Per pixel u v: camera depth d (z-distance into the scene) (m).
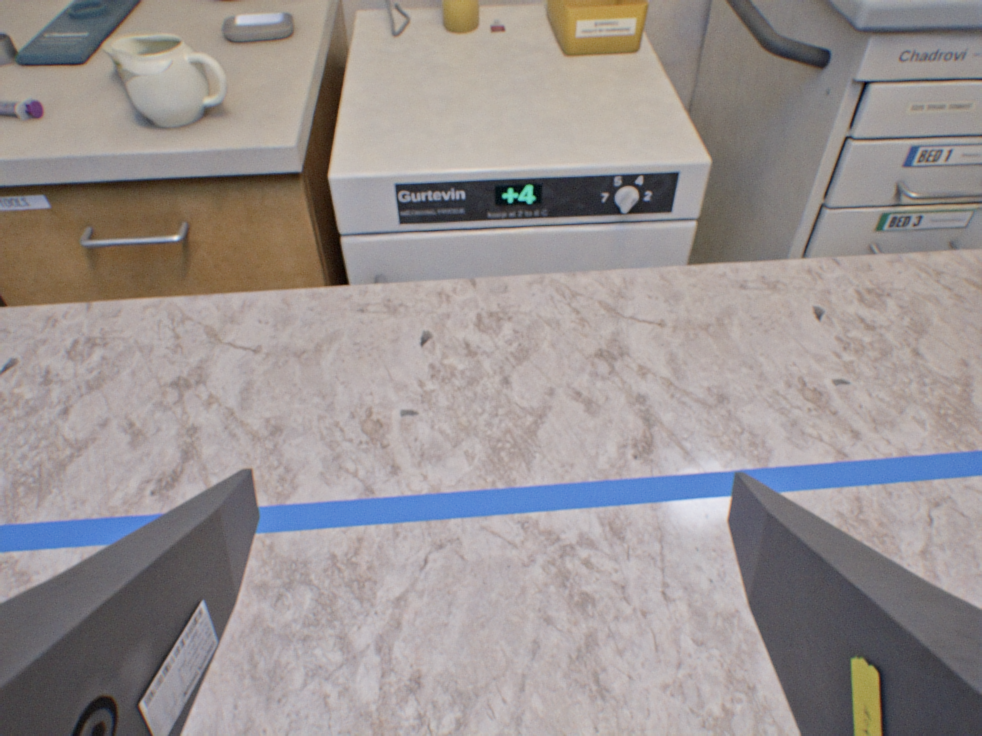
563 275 0.736
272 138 0.853
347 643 0.476
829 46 0.920
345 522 0.539
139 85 0.820
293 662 0.468
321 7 1.132
